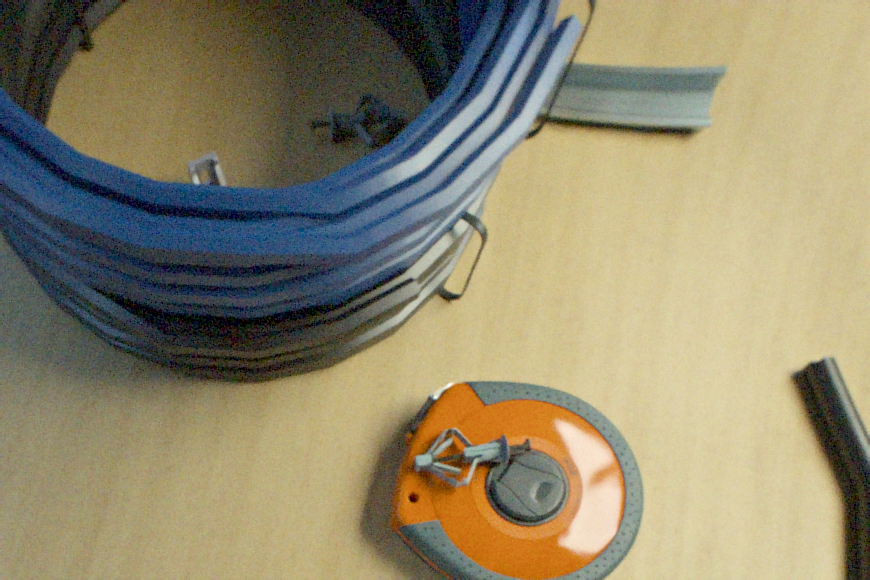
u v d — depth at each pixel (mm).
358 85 443
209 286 310
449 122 290
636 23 448
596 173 428
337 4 455
